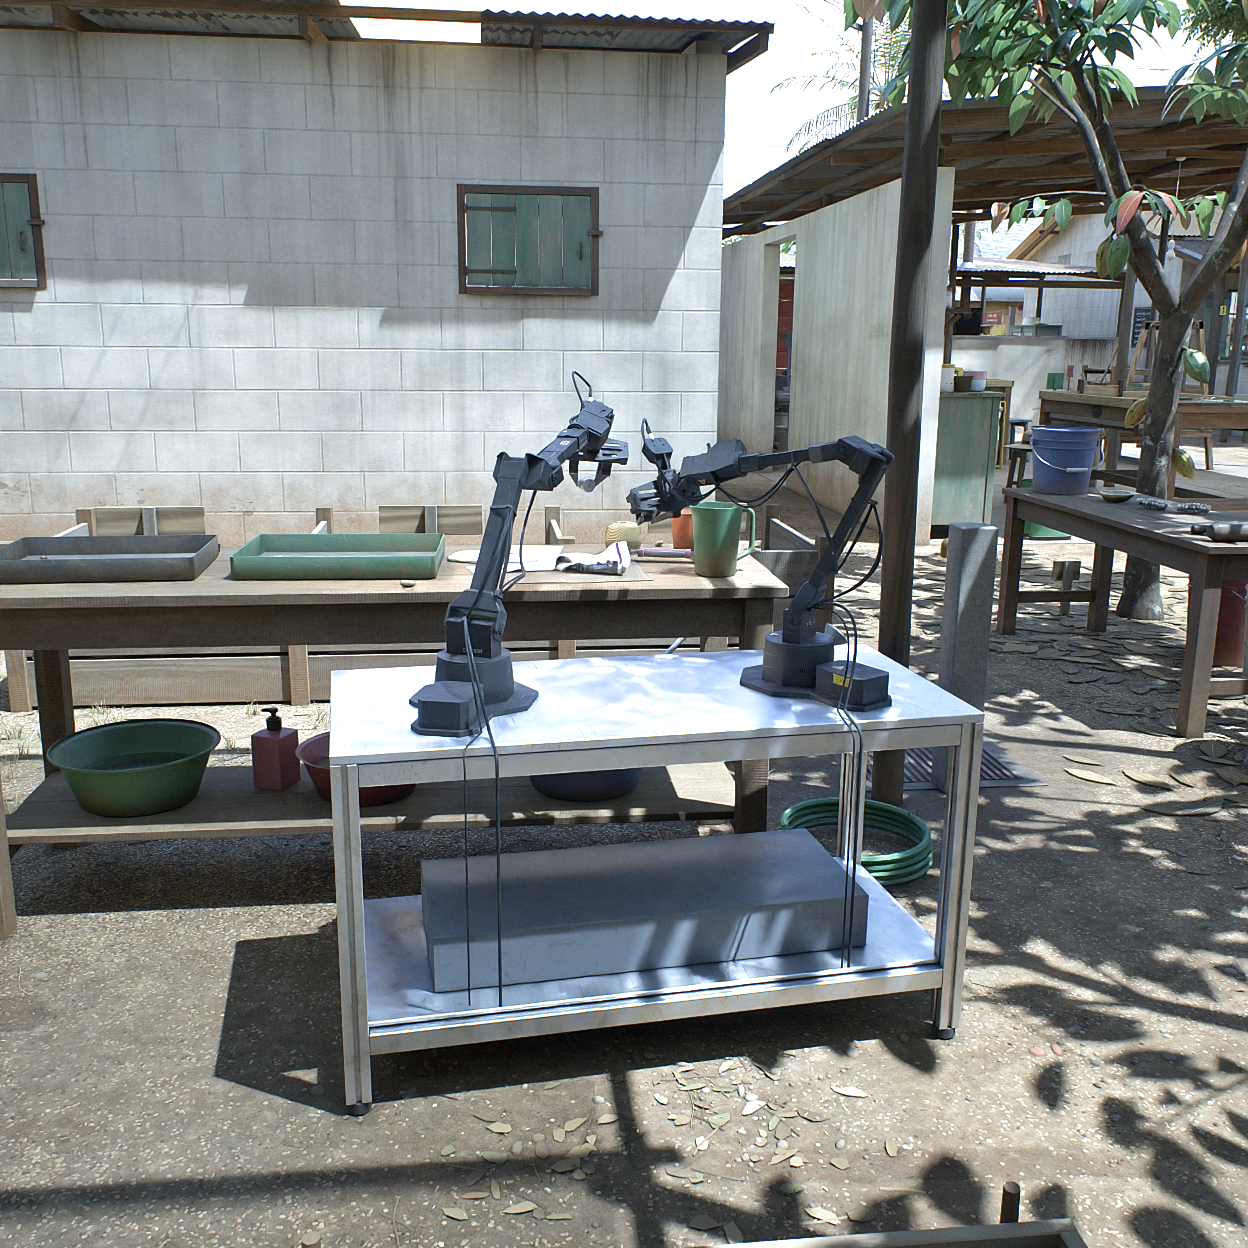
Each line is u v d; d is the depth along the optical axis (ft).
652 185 22.137
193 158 21.162
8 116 20.684
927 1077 6.664
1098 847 9.743
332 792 5.859
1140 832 10.052
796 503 30.484
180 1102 6.384
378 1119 6.260
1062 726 12.831
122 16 21.894
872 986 6.827
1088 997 7.498
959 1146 6.093
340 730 6.191
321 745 9.184
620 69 21.624
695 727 6.294
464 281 22.132
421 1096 6.454
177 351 21.856
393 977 6.692
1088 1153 6.049
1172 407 17.264
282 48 20.927
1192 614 12.298
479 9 20.415
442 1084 6.560
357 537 9.073
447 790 9.043
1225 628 15.136
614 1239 5.439
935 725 6.557
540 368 22.654
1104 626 16.995
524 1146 6.061
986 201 41.340
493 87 21.453
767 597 8.109
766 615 8.181
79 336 21.610
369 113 21.319
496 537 6.731
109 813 8.436
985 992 7.545
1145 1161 5.994
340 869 5.956
